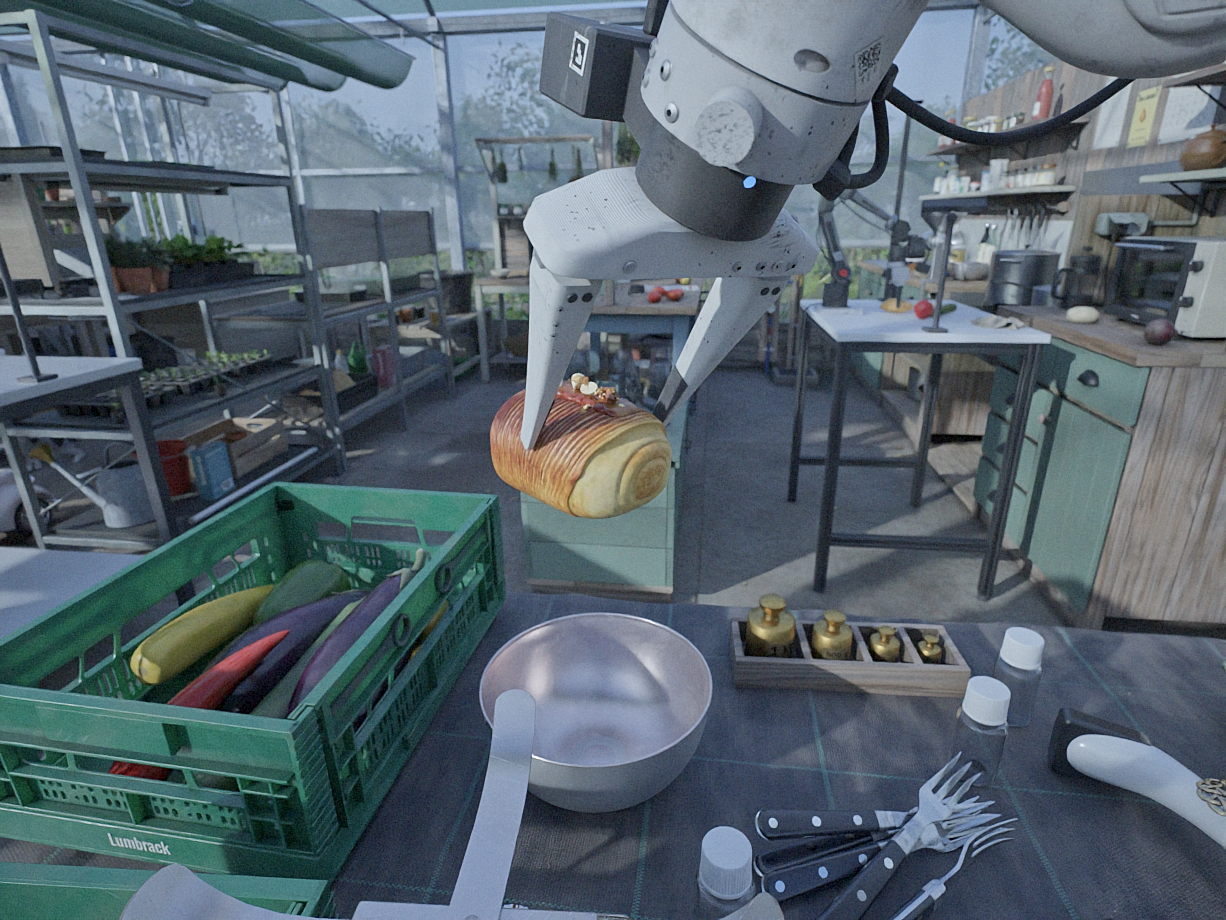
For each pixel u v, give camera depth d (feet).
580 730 2.107
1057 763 1.902
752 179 0.756
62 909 1.083
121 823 1.629
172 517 6.970
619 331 9.825
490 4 16.390
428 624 2.235
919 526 9.247
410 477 11.226
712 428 13.608
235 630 2.359
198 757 1.541
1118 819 1.779
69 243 14.861
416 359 14.831
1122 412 6.021
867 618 2.668
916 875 1.634
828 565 8.251
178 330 16.785
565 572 7.357
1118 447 6.061
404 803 1.855
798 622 2.462
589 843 1.729
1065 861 1.666
